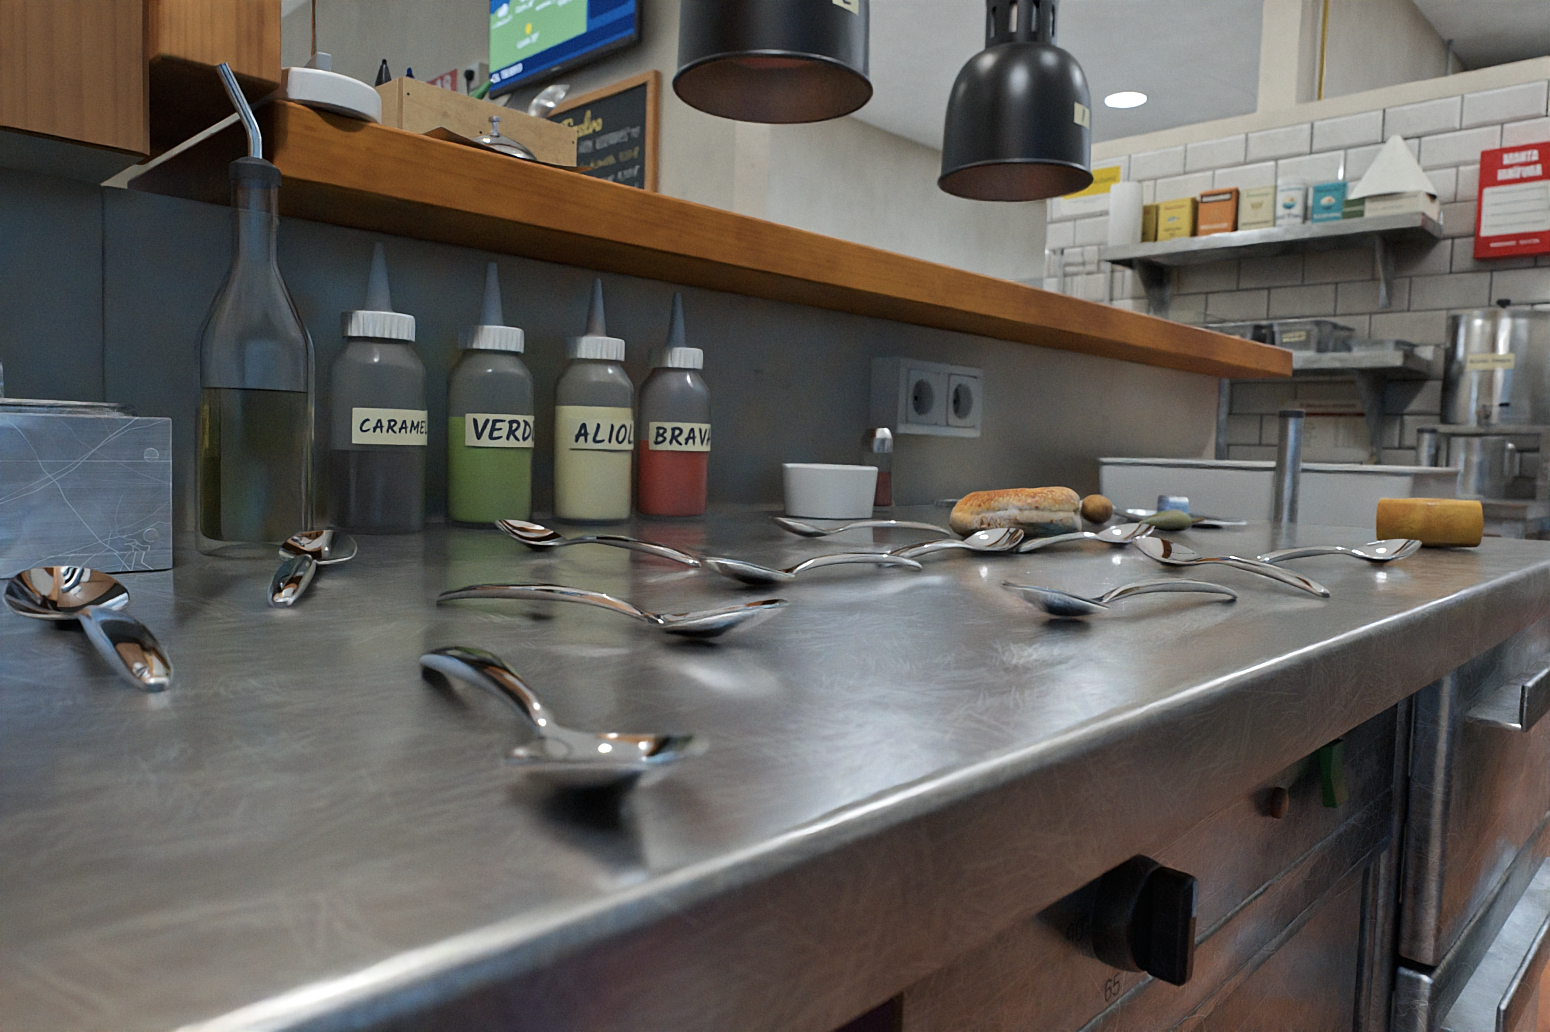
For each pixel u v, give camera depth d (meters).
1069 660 0.331
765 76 1.147
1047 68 1.289
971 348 1.251
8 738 0.216
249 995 0.121
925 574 0.543
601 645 0.332
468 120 0.859
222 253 0.654
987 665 0.319
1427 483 1.225
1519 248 2.859
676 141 2.901
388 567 0.506
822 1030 0.183
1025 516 0.693
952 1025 0.287
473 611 0.387
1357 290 3.206
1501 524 2.508
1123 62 5.077
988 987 0.299
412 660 0.302
